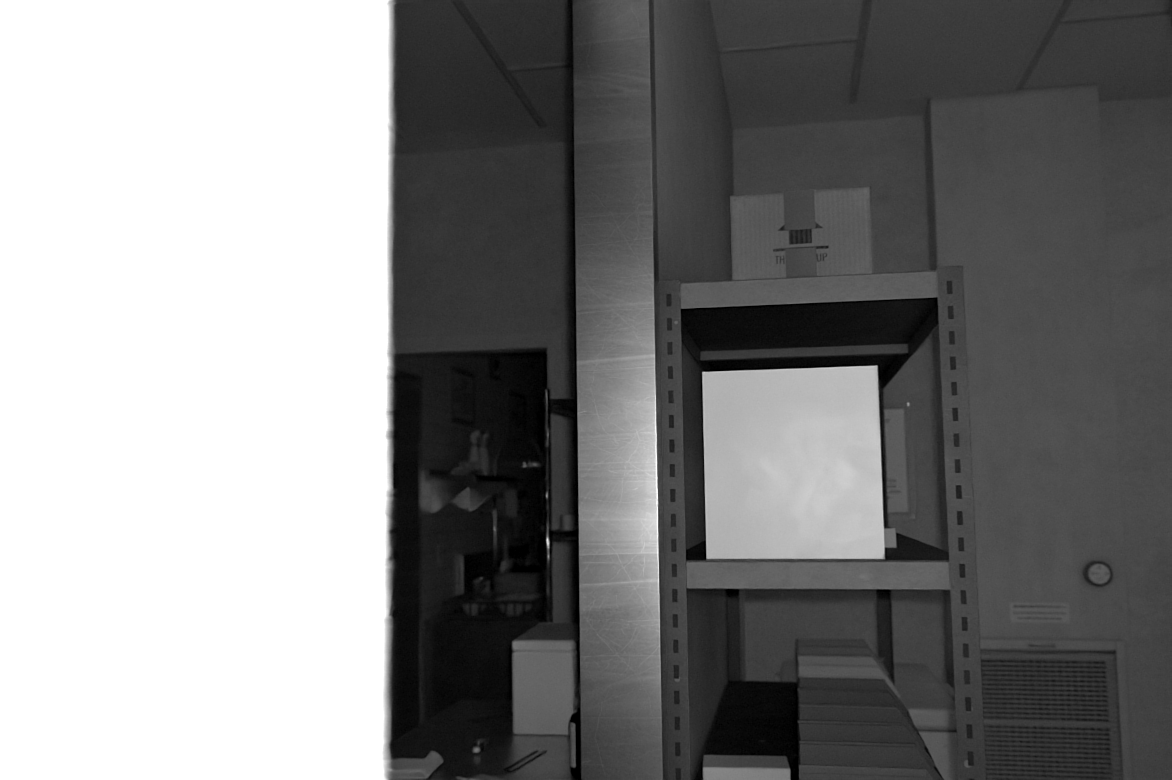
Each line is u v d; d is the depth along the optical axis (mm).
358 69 129
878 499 1652
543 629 3012
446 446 6244
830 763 1757
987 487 3970
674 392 1682
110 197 116
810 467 1679
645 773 1569
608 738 1583
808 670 2569
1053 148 4035
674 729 1635
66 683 106
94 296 112
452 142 4613
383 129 4441
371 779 2347
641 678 1582
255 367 128
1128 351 4127
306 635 124
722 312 1930
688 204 2371
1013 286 4017
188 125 133
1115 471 3892
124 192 118
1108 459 3900
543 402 3378
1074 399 3941
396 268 4723
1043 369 3970
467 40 3567
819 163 4415
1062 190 4015
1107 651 3891
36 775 102
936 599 4176
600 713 1589
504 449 7497
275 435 127
